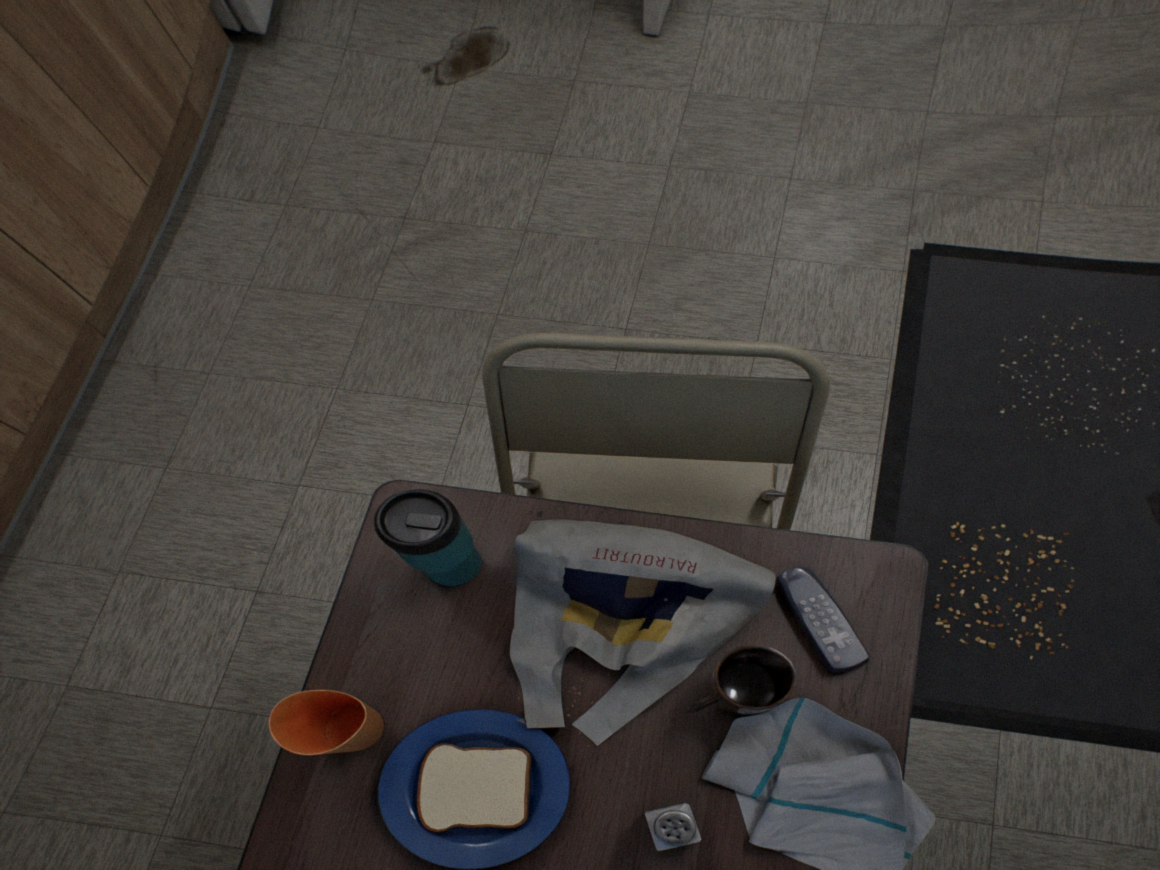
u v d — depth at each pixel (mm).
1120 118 2140
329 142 2179
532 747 897
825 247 2036
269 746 1647
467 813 867
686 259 2031
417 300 2005
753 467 1352
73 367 1894
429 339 1966
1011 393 1881
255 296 2018
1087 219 2048
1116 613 1701
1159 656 1669
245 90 2234
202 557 1788
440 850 862
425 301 2004
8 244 1630
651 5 2202
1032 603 1712
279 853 879
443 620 963
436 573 918
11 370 1665
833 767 859
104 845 1588
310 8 2317
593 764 904
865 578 971
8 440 1686
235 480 1849
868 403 1886
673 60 2252
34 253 1679
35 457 1840
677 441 1150
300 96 2229
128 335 1986
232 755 1642
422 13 2314
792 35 2268
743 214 2075
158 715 1672
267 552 1789
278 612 1742
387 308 1999
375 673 943
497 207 2097
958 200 2077
